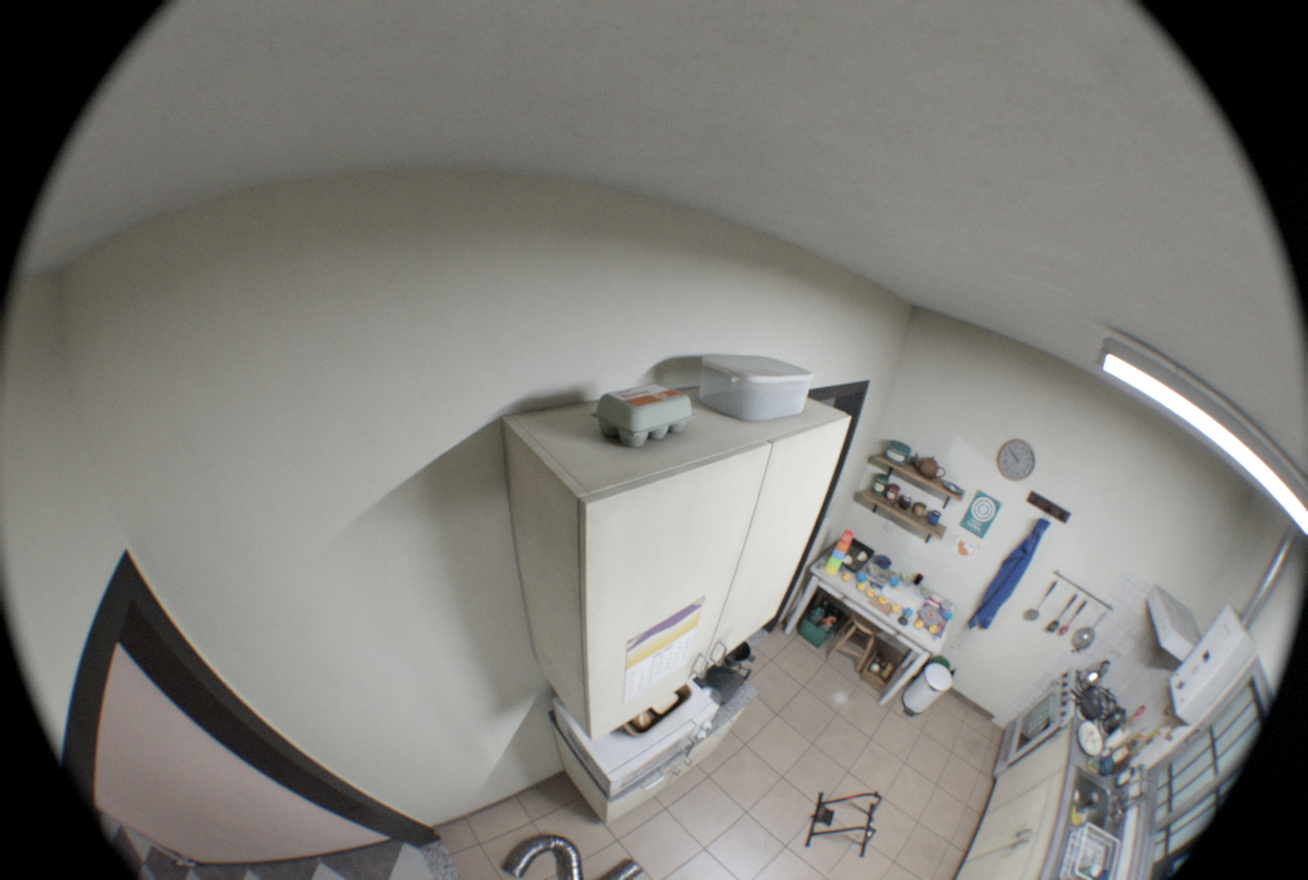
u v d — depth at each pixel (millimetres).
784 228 765
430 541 673
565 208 570
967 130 140
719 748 1870
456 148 335
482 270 536
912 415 2169
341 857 719
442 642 784
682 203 682
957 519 2007
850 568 2372
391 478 575
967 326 1722
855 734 1892
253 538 411
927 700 1872
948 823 1107
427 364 545
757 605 1075
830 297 1244
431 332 527
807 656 2541
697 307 867
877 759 1688
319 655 558
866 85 145
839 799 1368
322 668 570
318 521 499
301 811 563
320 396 440
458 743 975
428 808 1028
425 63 138
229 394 325
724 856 1226
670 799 1553
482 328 582
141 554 220
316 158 236
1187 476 578
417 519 638
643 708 902
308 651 537
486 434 670
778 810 1467
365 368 477
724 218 784
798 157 321
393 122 220
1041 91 57
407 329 499
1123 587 967
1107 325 343
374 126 215
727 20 115
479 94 207
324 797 557
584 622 566
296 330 376
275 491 427
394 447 559
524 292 600
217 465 336
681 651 856
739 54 150
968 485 1917
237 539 387
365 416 505
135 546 208
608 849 1246
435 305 513
